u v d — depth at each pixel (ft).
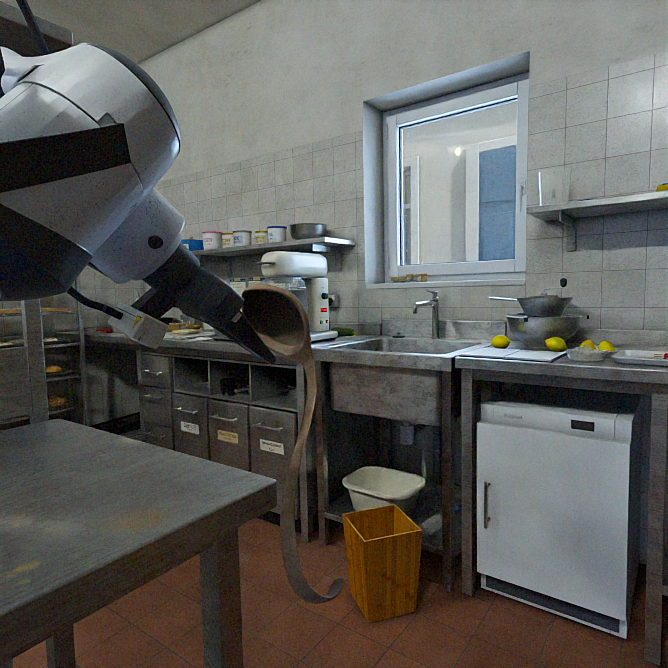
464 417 5.736
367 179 8.632
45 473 2.345
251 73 9.888
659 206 5.832
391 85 8.076
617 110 6.238
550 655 4.924
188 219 11.444
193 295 1.470
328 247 8.687
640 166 6.144
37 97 0.935
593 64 6.361
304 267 7.467
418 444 8.340
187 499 2.005
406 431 6.983
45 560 1.570
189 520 1.820
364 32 8.290
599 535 5.018
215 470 2.326
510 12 6.901
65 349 11.181
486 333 7.426
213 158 10.771
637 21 6.053
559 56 6.584
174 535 1.758
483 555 5.781
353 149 8.604
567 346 6.338
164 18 10.126
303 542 7.211
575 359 5.191
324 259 7.930
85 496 2.062
